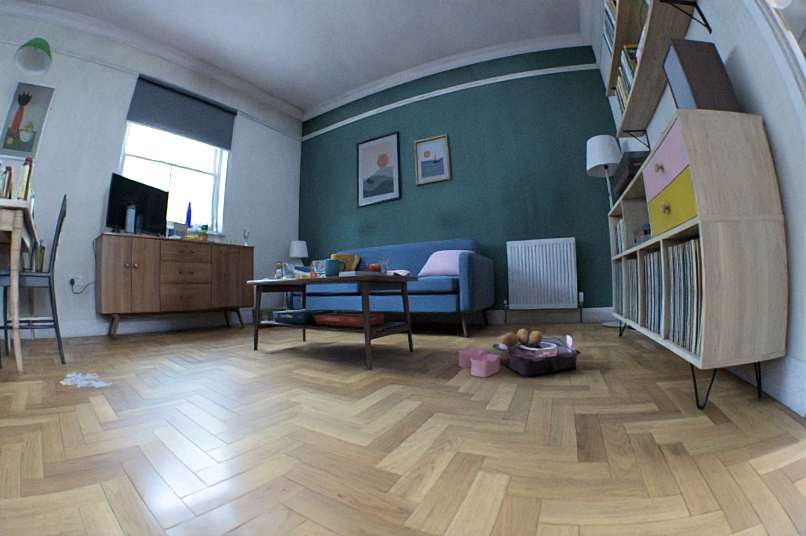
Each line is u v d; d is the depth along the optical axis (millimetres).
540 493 447
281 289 2070
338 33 2700
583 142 2516
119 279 1874
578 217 2570
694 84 506
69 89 1487
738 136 426
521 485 485
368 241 3722
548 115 2682
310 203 4216
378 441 729
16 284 704
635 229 1361
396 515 440
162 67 2362
